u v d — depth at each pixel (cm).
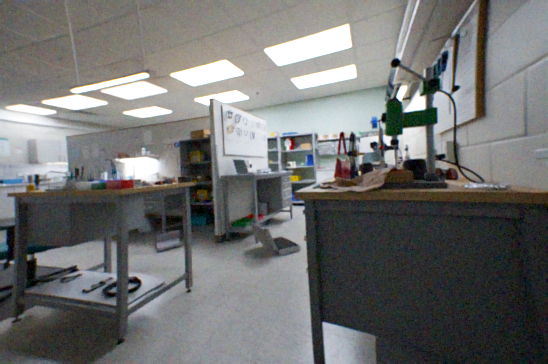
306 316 145.7
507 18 84.4
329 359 115.3
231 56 342.8
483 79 96.8
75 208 161.3
